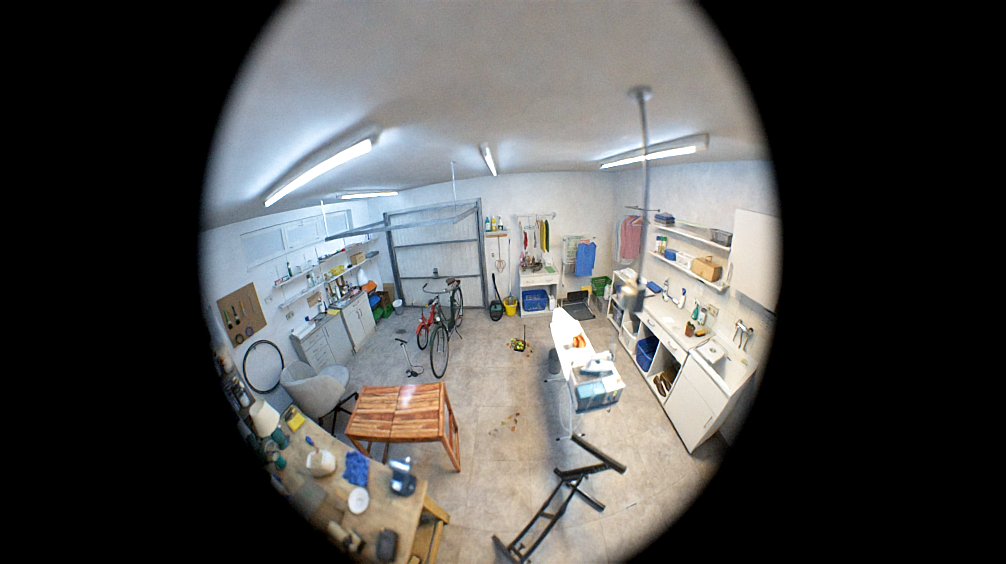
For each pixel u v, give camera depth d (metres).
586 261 2.989
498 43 0.334
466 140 1.135
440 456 1.369
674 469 0.649
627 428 1.272
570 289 3.872
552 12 0.232
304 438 0.627
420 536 0.582
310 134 0.465
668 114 0.528
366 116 0.536
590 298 3.858
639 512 0.525
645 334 1.949
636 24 0.195
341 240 2.992
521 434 1.567
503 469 1.243
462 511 0.890
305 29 0.125
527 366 2.479
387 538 0.313
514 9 0.234
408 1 0.182
